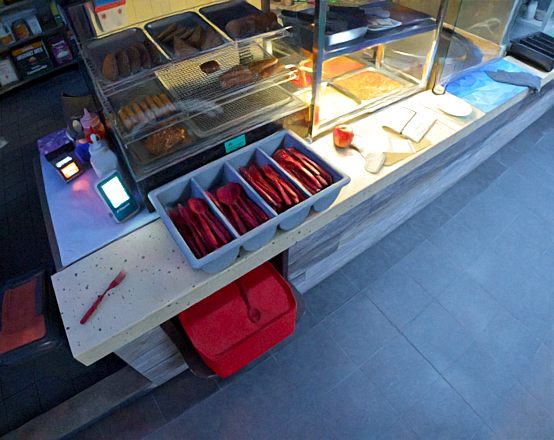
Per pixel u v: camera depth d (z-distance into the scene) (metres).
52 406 1.417
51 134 1.277
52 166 1.230
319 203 0.978
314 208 0.979
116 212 1.004
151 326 0.867
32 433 1.272
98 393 1.400
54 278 0.904
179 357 1.414
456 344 1.537
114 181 0.971
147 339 1.165
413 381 1.445
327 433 1.331
